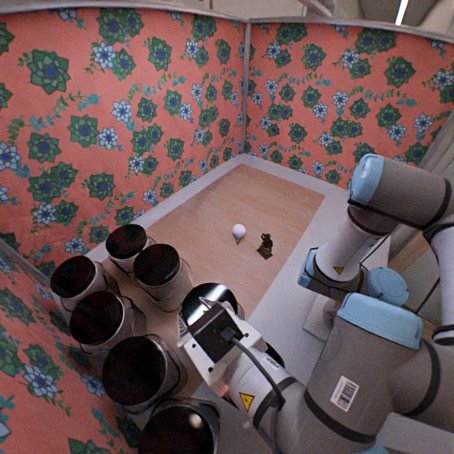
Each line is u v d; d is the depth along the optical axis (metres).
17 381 0.178
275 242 0.690
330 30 0.574
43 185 0.443
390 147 0.697
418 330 0.105
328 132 0.826
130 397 0.256
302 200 0.864
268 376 0.126
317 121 0.827
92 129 0.486
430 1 1.480
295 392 0.145
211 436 0.227
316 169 0.976
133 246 0.469
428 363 0.097
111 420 0.279
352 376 0.108
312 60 0.679
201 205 0.833
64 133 0.431
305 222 0.763
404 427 0.270
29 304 0.356
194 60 0.629
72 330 0.320
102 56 0.408
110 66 0.436
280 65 0.764
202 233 0.719
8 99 0.300
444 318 0.139
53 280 0.393
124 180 0.651
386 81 0.572
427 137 0.588
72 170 0.492
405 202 0.191
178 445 0.217
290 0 0.975
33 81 0.322
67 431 0.181
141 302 0.530
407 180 0.186
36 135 0.380
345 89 0.676
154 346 0.313
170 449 0.212
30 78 0.315
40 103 0.355
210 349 0.171
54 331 0.372
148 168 0.713
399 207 0.198
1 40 0.239
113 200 0.650
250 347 0.211
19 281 0.386
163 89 0.599
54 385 0.235
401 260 0.982
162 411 0.246
